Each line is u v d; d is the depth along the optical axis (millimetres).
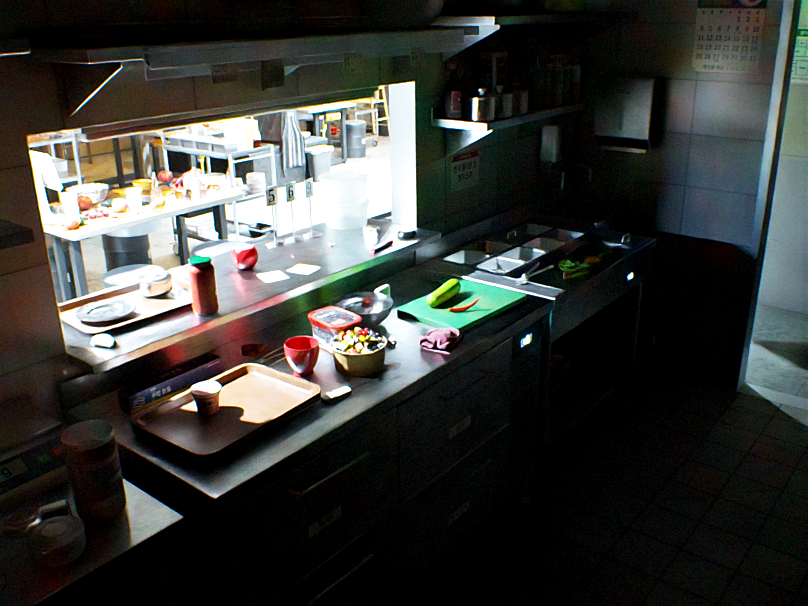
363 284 2896
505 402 2644
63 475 1701
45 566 1446
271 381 2140
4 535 1540
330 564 2058
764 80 3378
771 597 2522
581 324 4180
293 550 1923
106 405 2066
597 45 3813
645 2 3604
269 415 1962
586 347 3714
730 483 3134
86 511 1565
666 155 3756
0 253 1835
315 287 2538
